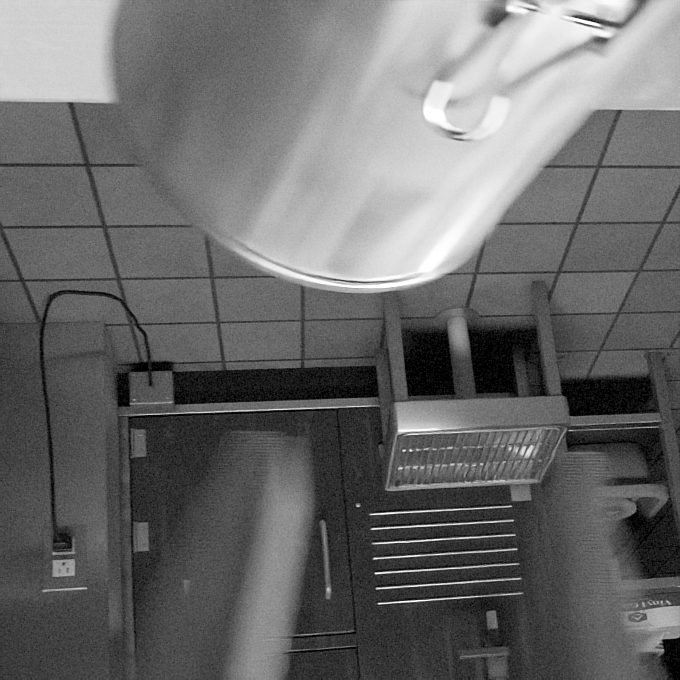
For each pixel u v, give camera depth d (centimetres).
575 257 211.3
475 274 212.6
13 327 208.6
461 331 224.1
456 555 226.9
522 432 220.7
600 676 8.4
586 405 273.1
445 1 18.9
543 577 9.8
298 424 229.9
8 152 166.3
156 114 24.8
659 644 250.4
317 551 222.2
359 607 220.2
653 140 181.9
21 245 187.4
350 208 24.5
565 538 9.4
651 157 185.9
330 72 20.9
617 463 248.5
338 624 218.3
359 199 24.1
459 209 25.3
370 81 20.8
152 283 202.4
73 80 34.0
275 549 9.4
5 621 191.8
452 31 19.5
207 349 226.4
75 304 205.6
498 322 230.5
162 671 8.2
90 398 206.8
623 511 253.3
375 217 24.8
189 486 222.0
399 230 25.5
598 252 210.6
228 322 217.8
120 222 184.9
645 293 226.8
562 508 9.6
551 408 208.3
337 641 217.4
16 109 158.3
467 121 21.8
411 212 24.8
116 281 200.4
